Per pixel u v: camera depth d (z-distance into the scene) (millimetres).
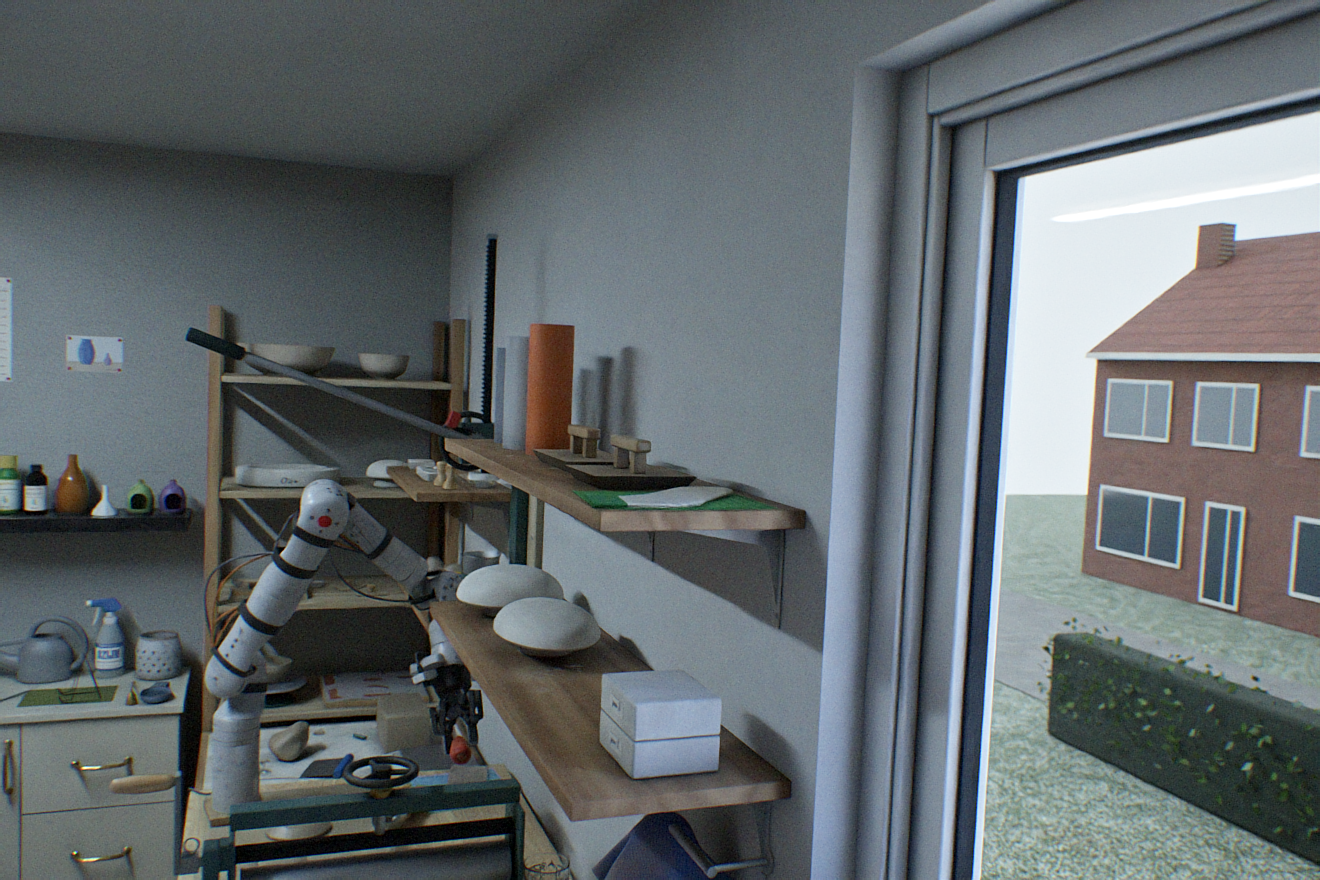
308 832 2201
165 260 3296
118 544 3314
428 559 3124
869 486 1230
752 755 1368
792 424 1306
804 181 1287
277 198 3391
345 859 1819
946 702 1152
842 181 1204
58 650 3174
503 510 2693
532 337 1830
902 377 1186
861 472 1225
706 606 1542
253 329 3398
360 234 3486
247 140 3089
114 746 2983
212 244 3337
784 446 1324
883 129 1200
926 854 1181
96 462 3275
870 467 1229
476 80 2309
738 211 1461
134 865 3025
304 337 3452
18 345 3179
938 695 1165
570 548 2199
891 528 1201
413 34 1997
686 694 1308
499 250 2882
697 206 1597
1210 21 823
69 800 2955
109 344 3261
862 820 1248
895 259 1202
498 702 1548
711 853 1511
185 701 3308
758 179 1405
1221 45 837
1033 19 995
